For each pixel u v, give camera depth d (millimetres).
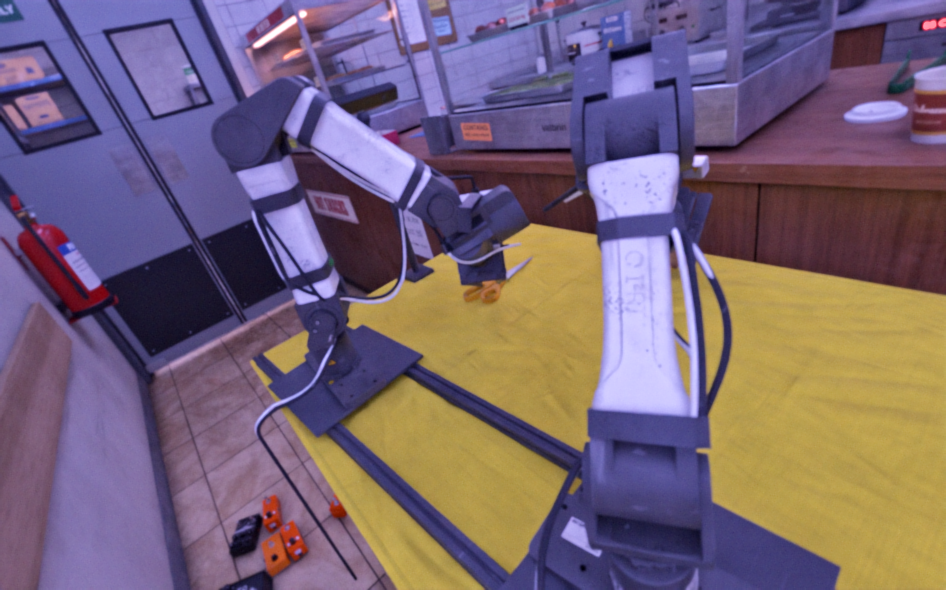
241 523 1443
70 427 1232
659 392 295
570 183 1091
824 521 384
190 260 2541
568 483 328
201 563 1395
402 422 624
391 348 748
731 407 509
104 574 949
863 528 373
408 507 478
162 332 2532
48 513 893
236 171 539
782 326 600
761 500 412
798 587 328
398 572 440
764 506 407
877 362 512
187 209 2481
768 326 606
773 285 680
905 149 645
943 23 1674
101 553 989
